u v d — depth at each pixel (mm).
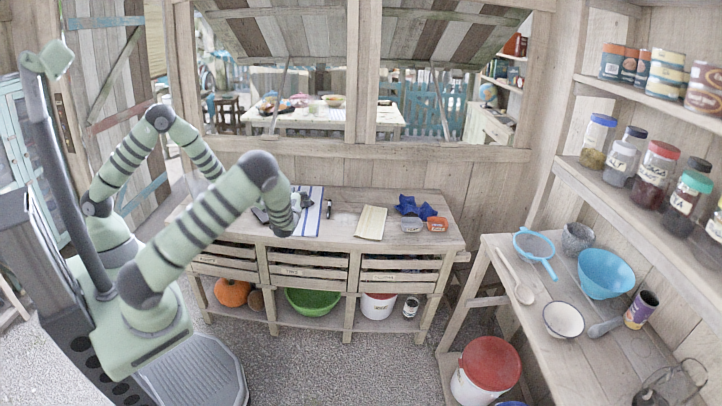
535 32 1222
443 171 1525
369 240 1177
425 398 1099
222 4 1435
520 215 1450
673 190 527
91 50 1776
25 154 1408
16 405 722
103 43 1889
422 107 4391
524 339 1154
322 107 3370
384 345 1434
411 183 1569
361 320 1456
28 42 1541
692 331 341
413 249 1147
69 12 1522
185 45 1418
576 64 754
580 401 382
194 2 1414
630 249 663
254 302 1462
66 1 1479
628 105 739
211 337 1228
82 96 1731
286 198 784
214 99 4125
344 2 1389
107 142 2008
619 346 473
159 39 3557
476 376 917
